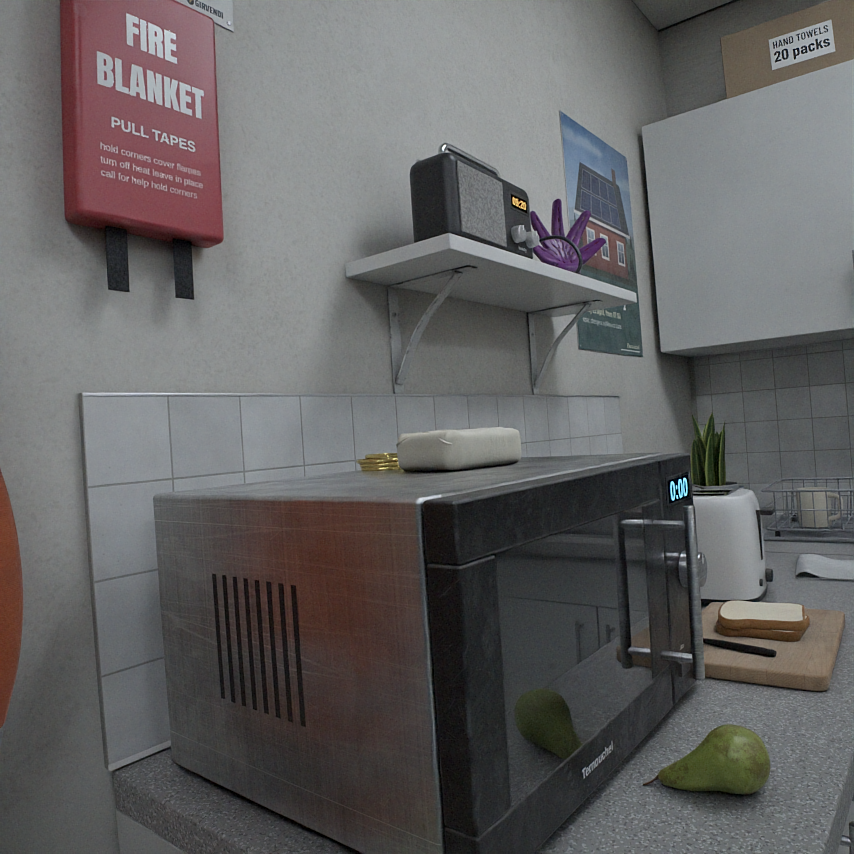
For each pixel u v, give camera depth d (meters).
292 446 0.919
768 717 0.714
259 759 0.583
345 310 1.027
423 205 1.017
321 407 0.965
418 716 0.466
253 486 0.705
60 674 0.672
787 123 1.783
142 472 0.749
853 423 1.983
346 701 0.511
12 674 0.577
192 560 0.639
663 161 2.001
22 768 0.636
